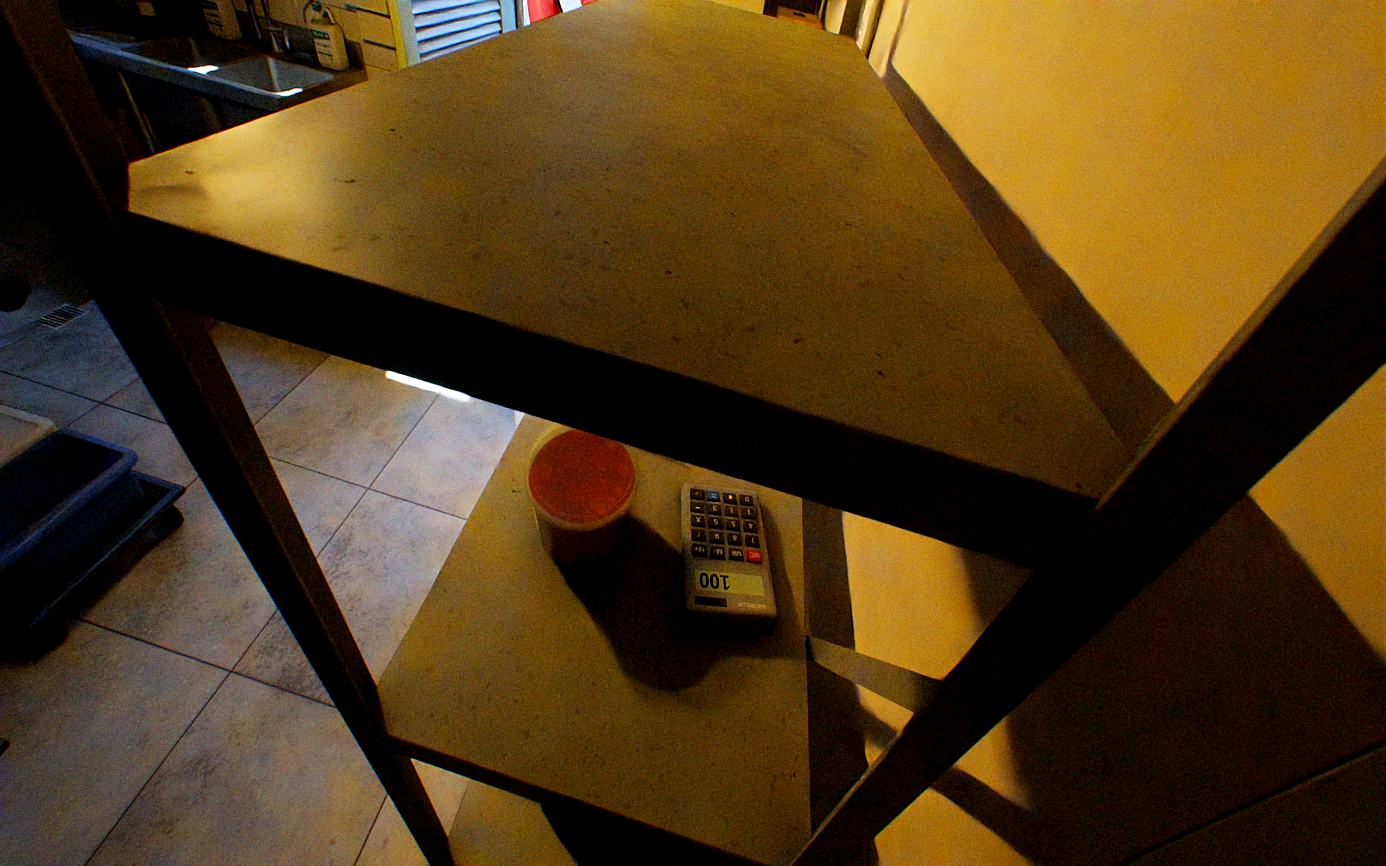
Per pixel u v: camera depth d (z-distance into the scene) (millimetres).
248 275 164
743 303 187
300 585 269
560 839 643
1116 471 156
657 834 378
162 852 1254
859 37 1129
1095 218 293
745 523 551
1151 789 204
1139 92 276
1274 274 192
